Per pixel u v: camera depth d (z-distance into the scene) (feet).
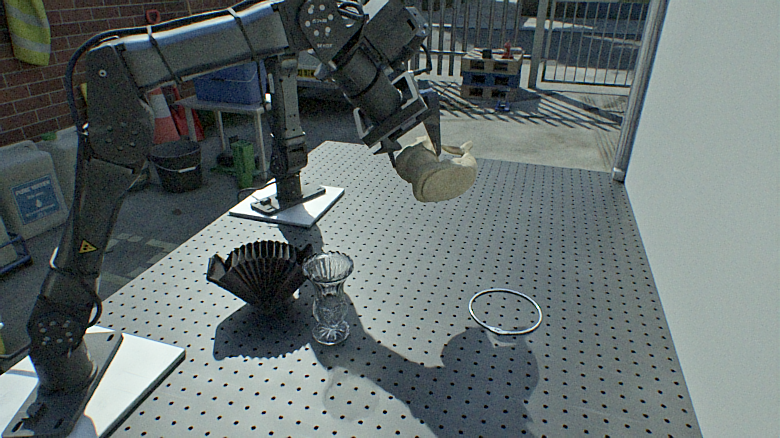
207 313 2.671
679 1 3.391
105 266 7.569
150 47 1.663
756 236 1.780
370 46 1.977
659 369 2.314
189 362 2.336
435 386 2.211
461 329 2.565
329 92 18.524
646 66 4.043
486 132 14.025
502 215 3.770
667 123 3.224
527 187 4.264
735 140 2.094
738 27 2.251
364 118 2.346
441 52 20.191
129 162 1.745
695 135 2.625
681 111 2.949
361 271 3.054
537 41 18.594
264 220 3.670
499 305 2.751
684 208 2.625
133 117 1.688
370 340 2.484
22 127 9.199
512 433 1.988
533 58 18.898
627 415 2.073
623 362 2.355
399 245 3.347
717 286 2.052
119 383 2.172
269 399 2.138
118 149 1.729
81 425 1.971
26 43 8.717
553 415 2.070
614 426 2.022
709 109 2.470
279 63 3.300
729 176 2.099
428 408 2.099
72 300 1.917
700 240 2.323
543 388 2.204
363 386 2.208
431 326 2.585
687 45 3.034
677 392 2.188
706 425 1.957
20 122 9.150
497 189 4.221
